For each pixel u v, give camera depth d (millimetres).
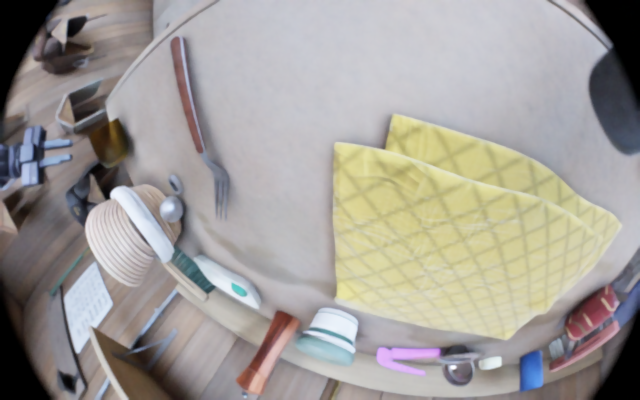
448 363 237
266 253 246
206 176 202
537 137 64
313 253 206
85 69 453
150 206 250
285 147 141
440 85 80
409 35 70
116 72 762
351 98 104
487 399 206
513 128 71
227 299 533
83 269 526
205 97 138
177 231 309
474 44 57
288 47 95
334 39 85
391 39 75
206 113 148
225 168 181
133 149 263
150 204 253
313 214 171
